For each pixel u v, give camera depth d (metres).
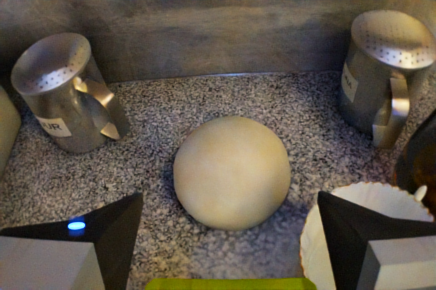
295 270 0.244
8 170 0.316
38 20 0.297
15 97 0.372
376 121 0.284
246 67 0.350
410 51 0.230
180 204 0.282
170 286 0.068
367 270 0.097
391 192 0.200
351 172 0.284
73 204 0.290
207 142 0.243
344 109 0.305
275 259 0.251
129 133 0.326
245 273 0.248
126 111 0.341
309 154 0.296
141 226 0.275
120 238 0.127
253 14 0.298
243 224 0.244
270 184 0.236
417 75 0.239
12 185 0.306
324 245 0.237
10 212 0.290
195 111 0.333
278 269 0.247
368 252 0.097
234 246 0.260
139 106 0.343
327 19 0.298
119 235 0.126
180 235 0.268
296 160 0.295
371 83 0.257
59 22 0.300
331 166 0.289
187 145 0.252
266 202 0.237
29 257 0.093
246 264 0.250
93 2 0.285
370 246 0.096
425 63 0.230
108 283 0.111
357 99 0.280
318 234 0.219
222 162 0.233
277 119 0.320
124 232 0.132
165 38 0.320
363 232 0.106
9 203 0.296
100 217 0.125
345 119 0.310
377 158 0.289
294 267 0.246
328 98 0.329
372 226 0.110
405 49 0.231
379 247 0.095
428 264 0.088
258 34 0.316
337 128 0.309
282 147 0.255
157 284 0.070
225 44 0.326
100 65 0.347
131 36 0.317
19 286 0.082
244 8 0.293
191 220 0.274
